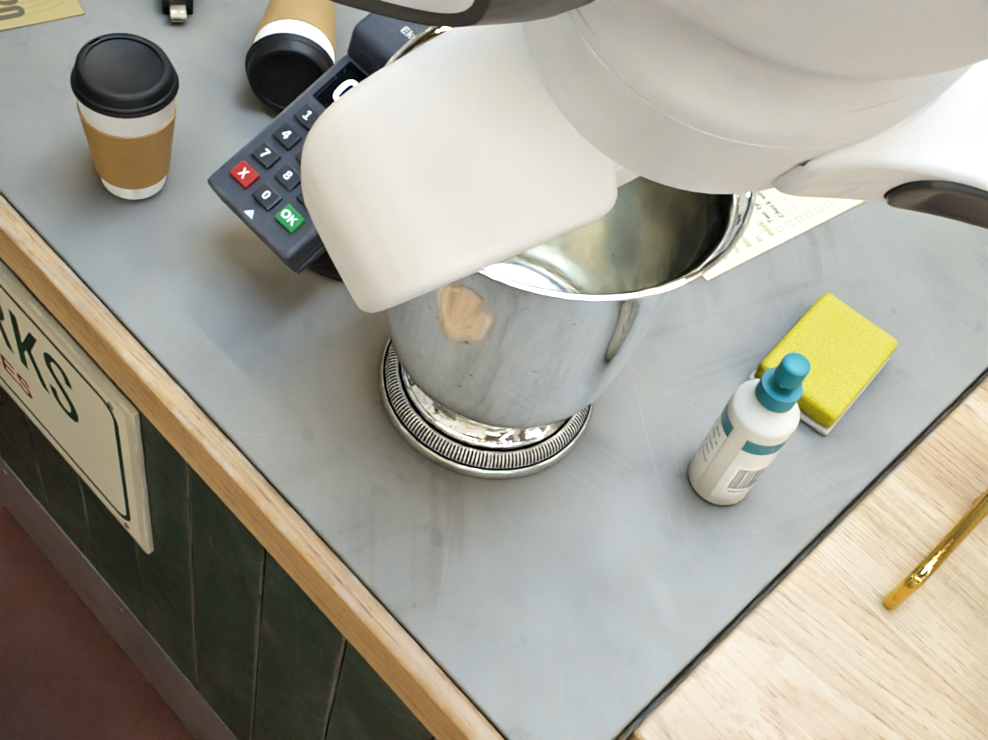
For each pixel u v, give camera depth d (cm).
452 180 29.2
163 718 158.0
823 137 21.8
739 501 81.9
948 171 23.9
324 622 93.4
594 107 24.4
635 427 83.7
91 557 144.7
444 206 29.2
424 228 29.2
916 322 93.5
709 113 21.4
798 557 83.8
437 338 68.3
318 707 107.3
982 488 86.0
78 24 95.3
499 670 72.6
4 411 136.7
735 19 17.2
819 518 82.3
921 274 96.3
